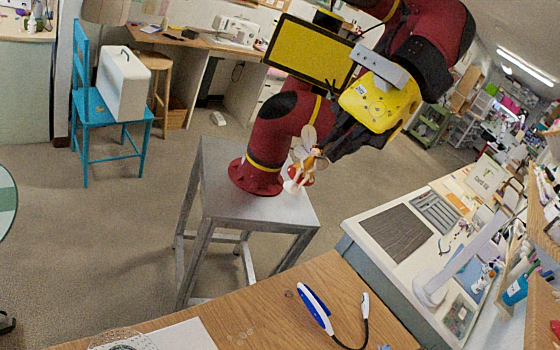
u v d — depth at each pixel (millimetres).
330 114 799
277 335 571
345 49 793
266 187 1031
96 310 1073
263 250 1770
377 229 1015
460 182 1852
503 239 1182
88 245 1309
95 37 1953
